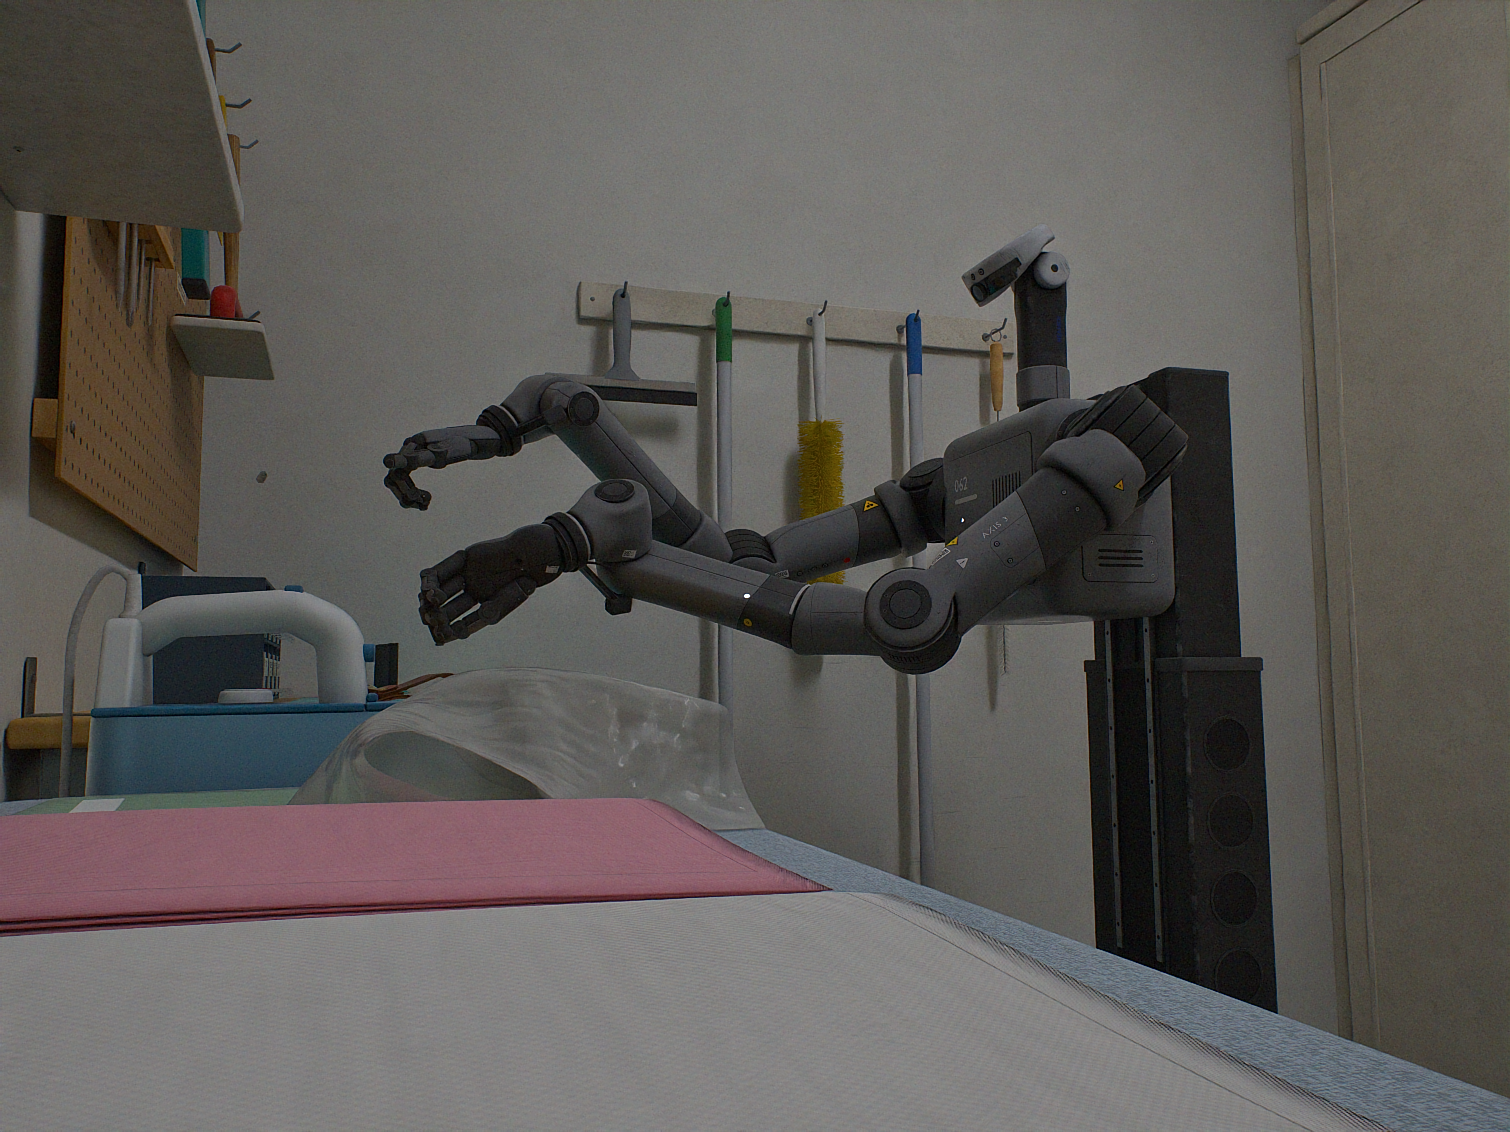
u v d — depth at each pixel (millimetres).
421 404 1897
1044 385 1474
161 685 1366
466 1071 147
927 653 1215
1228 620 1447
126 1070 145
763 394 2082
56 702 1028
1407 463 2179
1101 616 1373
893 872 2075
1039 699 2197
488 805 436
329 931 215
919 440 2077
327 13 1909
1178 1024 232
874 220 2182
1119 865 1514
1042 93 2323
